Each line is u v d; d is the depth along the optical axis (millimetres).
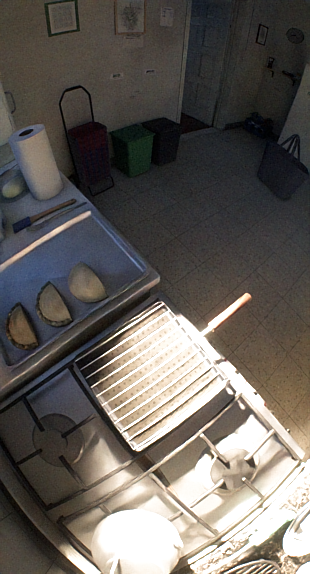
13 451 348
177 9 893
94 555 184
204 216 1813
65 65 1018
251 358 1293
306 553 173
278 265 1616
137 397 388
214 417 379
